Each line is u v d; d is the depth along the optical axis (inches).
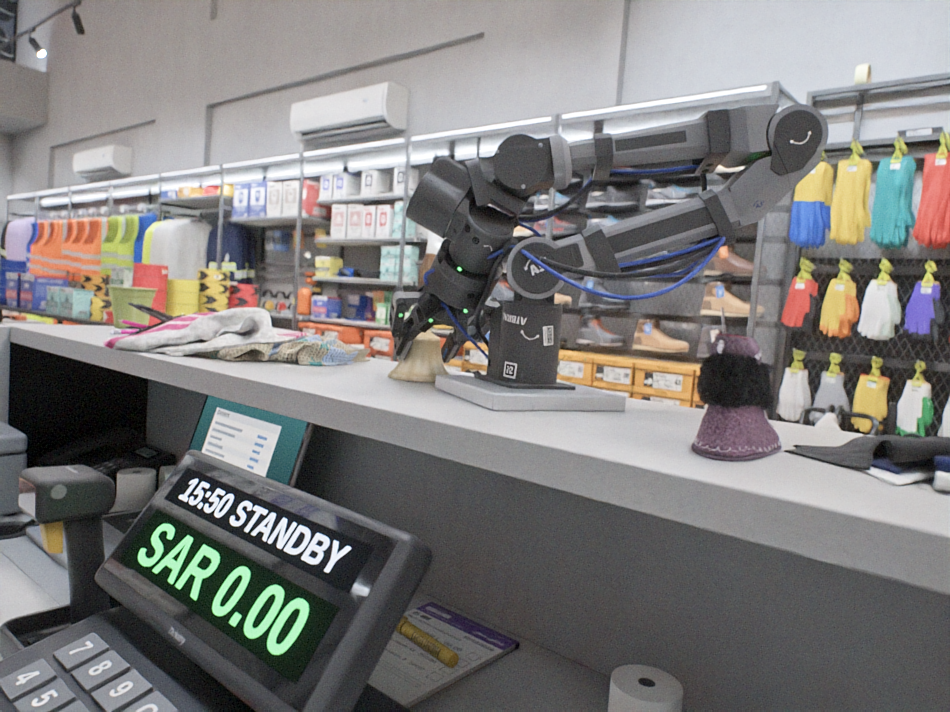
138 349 36.99
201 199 246.78
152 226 260.56
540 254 27.12
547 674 30.39
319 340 39.75
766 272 131.02
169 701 21.75
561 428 22.52
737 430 19.14
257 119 258.13
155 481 49.50
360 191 216.06
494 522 34.71
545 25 170.50
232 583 22.80
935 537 13.52
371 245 209.33
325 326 200.22
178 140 292.07
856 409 117.81
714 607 27.45
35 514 26.93
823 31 132.23
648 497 17.46
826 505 14.97
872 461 19.38
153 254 253.96
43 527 27.86
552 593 32.46
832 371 122.82
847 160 117.06
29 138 410.60
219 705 21.45
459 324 31.32
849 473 18.65
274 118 250.96
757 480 16.94
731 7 143.58
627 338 156.46
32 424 53.02
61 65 377.10
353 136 218.65
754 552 26.43
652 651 29.18
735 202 27.20
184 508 26.74
